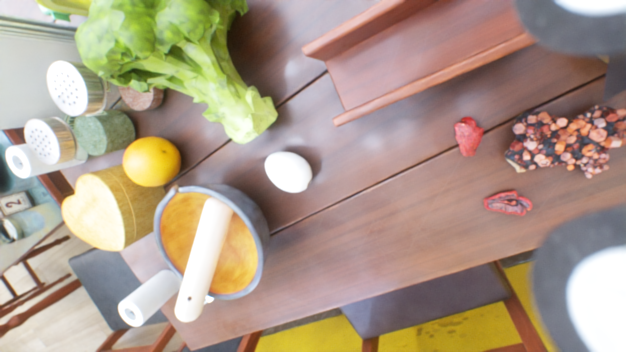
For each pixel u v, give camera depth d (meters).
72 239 1.816
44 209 1.006
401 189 0.304
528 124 0.230
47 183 0.982
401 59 0.258
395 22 0.242
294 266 0.379
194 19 0.203
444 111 0.269
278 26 0.292
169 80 0.271
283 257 0.380
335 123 0.231
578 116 0.230
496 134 0.262
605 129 0.221
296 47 0.293
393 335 0.958
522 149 0.245
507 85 0.248
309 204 0.343
